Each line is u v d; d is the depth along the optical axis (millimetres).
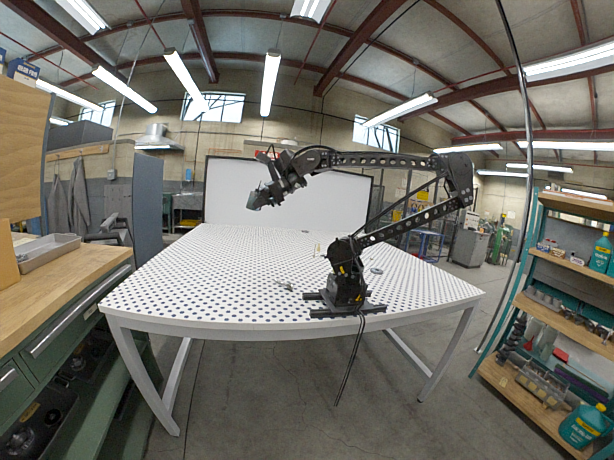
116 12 1001
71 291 298
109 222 962
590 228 455
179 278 624
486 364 995
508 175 5096
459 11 1148
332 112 4833
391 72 3453
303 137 4831
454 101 3281
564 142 1488
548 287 820
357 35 2368
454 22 1345
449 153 400
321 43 2886
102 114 3264
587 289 437
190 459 459
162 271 646
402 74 3412
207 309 491
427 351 1407
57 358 187
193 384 927
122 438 351
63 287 282
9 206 231
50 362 160
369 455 602
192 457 474
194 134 4169
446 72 2781
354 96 4847
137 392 643
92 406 282
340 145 5100
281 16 2080
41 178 404
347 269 543
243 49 3134
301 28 2484
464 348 1377
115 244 888
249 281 697
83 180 1308
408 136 5510
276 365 1234
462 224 4042
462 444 511
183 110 4011
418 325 1802
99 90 2916
